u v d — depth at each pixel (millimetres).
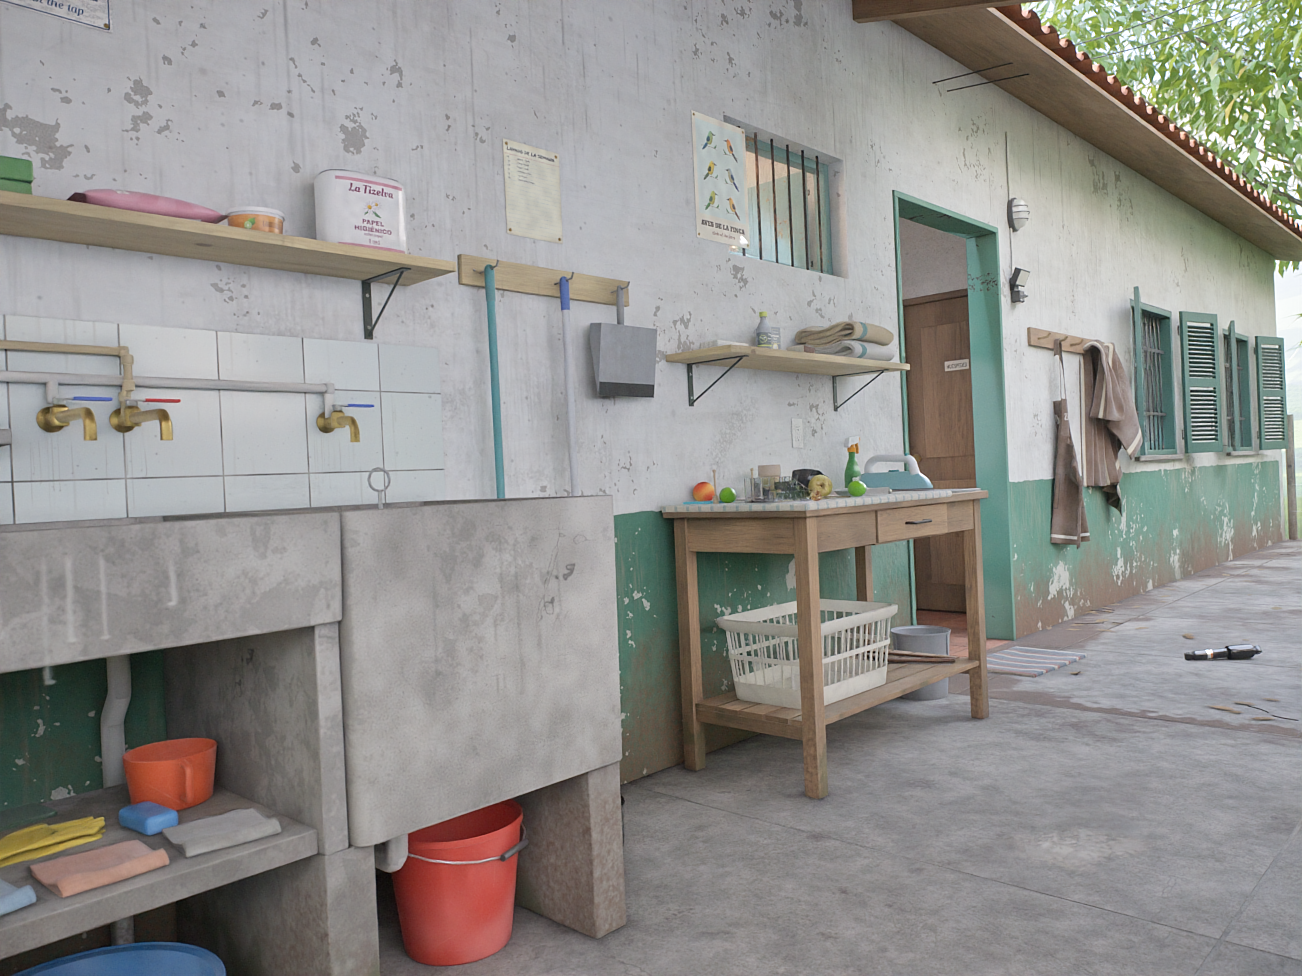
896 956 1878
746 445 3519
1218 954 1831
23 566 1250
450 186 2608
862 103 4180
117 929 1903
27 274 1882
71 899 1349
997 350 5133
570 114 2935
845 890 2183
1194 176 6774
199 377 2102
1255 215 7936
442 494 2547
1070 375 5857
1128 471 6583
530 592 1859
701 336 3352
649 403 3152
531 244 2808
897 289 4345
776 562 3632
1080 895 2104
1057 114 5612
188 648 1933
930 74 4646
